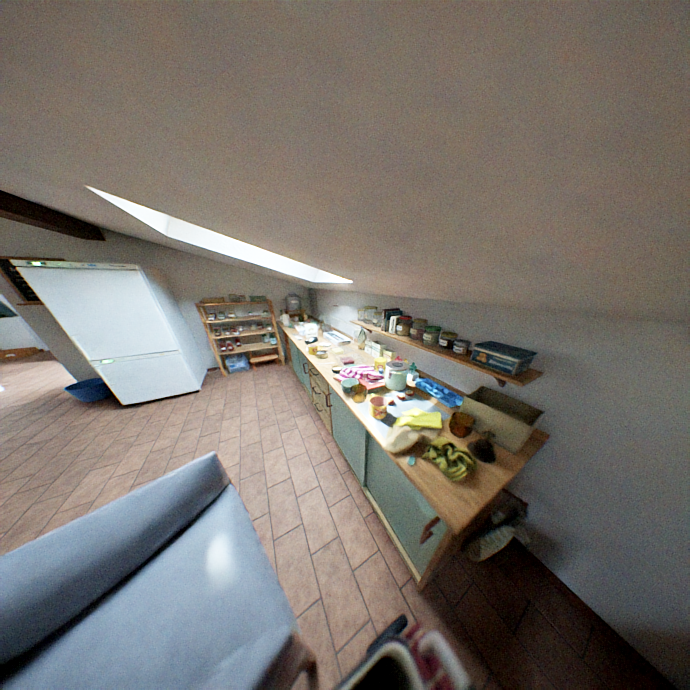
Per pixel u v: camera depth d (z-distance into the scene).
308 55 0.128
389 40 0.111
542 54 0.102
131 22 0.135
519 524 0.571
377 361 1.262
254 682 0.346
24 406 1.956
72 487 1.197
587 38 0.094
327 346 1.743
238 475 1.278
